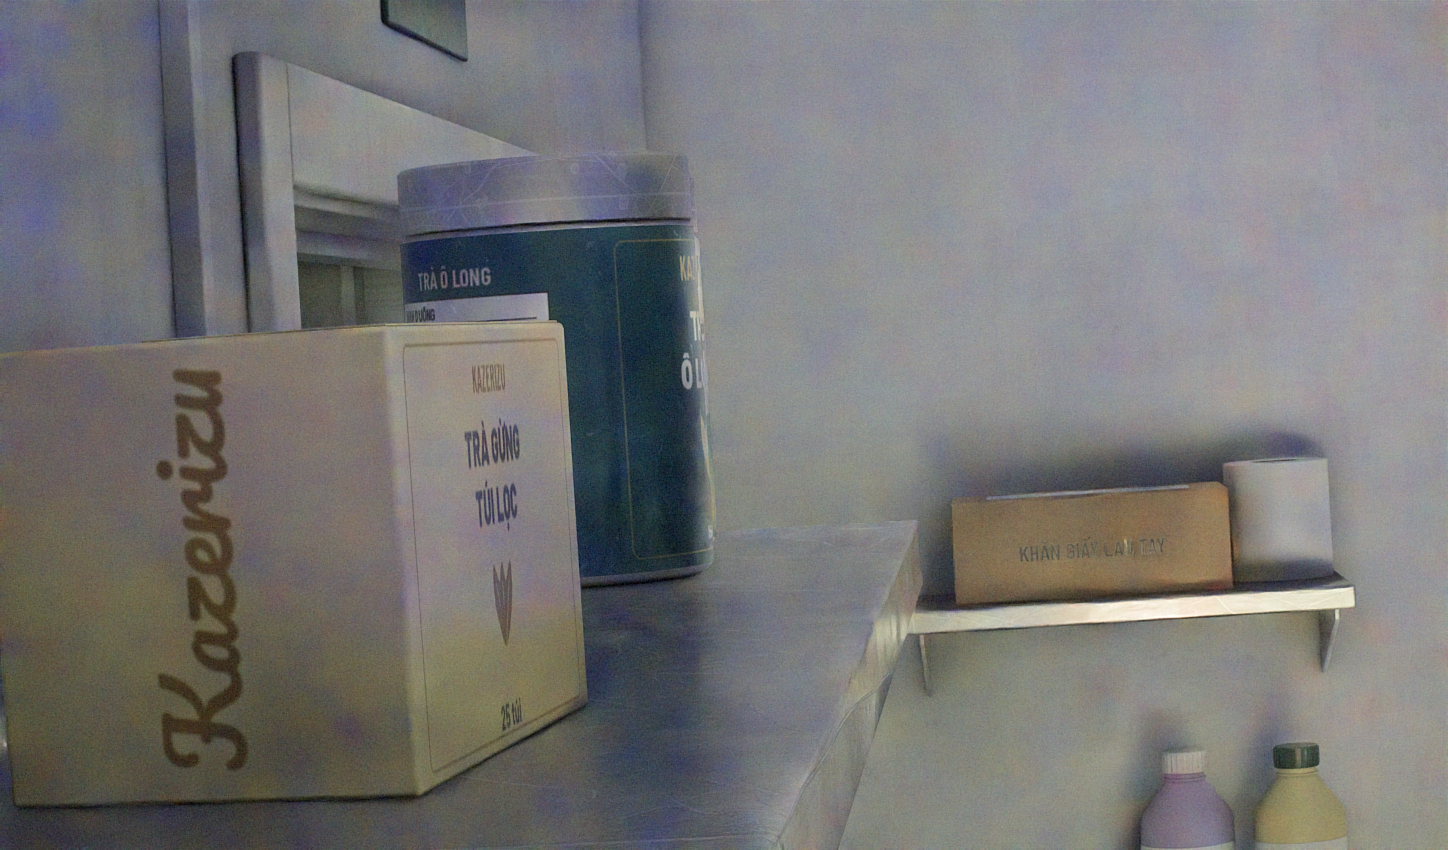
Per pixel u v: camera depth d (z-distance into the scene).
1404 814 2.957
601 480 0.994
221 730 0.543
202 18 1.301
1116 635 2.972
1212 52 2.949
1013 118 2.964
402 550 0.538
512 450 0.615
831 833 0.594
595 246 0.994
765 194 2.983
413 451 0.547
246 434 0.541
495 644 0.594
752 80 2.981
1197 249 2.956
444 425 0.568
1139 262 2.960
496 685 0.593
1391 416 2.947
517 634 0.611
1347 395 2.950
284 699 0.542
